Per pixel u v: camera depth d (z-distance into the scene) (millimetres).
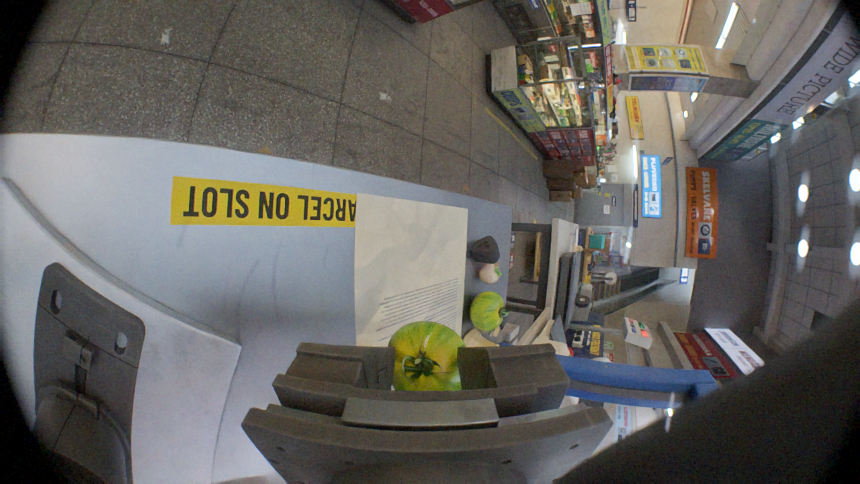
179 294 105
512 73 2059
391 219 268
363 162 1165
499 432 50
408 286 296
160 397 71
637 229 8150
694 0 3003
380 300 259
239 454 116
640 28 5227
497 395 63
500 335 577
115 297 59
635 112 7900
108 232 63
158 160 90
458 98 1834
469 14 1931
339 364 76
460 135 1882
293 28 747
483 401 61
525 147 3310
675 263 7099
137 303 71
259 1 584
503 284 562
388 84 1242
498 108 2494
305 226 188
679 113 6865
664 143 7381
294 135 861
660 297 8270
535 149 3776
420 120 1487
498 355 82
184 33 398
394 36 1225
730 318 5624
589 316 1823
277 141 805
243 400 133
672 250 7335
